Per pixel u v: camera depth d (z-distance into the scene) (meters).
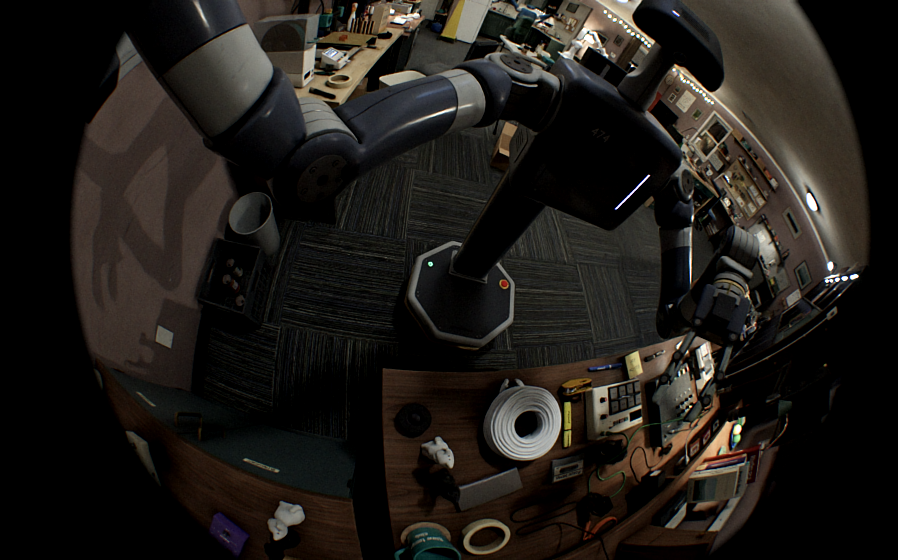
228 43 0.062
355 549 0.141
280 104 0.125
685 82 4.429
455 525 0.265
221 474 0.121
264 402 0.711
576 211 0.508
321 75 0.830
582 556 0.147
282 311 0.995
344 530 0.167
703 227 3.982
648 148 0.360
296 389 0.824
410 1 2.670
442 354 1.184
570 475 0.379
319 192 0.213
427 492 0.307
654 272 2.221
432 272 1.135
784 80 0.532
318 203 0.225
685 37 0.191
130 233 0.246
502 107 0.335
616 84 0.453
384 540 0.372
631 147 0.368
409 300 1.040
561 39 4.879
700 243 3.373
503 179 0.788
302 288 1.102
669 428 0.466
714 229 3.737
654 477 0.324
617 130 0.350
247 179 0.993
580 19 4.192
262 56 0.097
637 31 3.924
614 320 1.675
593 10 3.731
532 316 1.477
